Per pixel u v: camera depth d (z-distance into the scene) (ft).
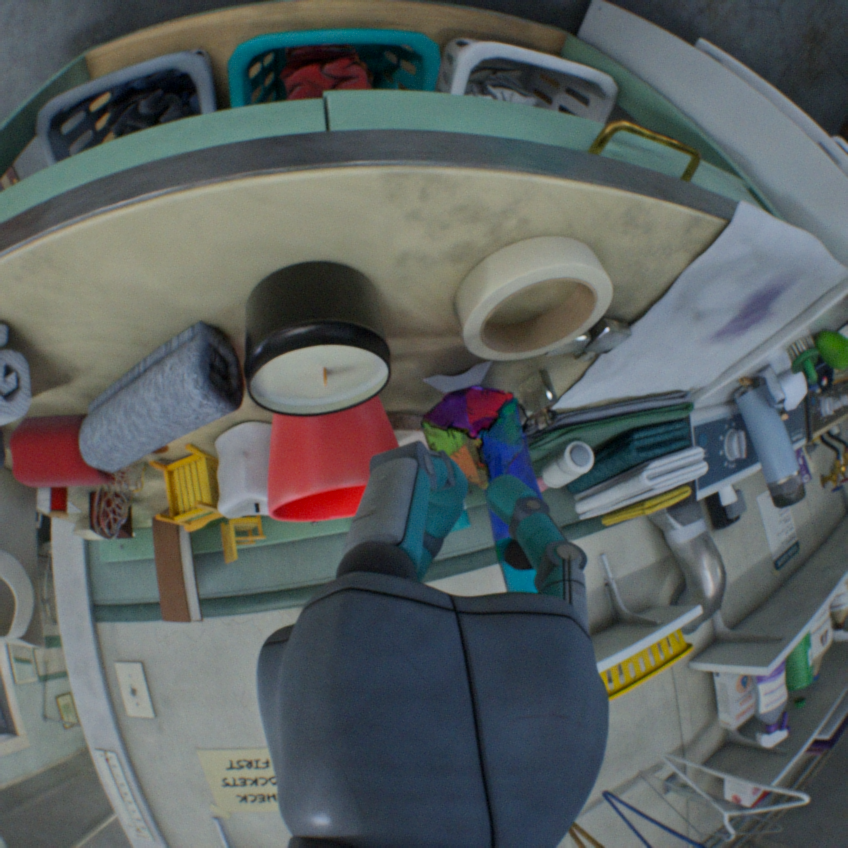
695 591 2.241
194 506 1.136
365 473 0.769
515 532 0.565
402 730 0.169
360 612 0.223
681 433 1.924
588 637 0.244
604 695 0.236
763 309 1.130
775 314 1.188
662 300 0.940
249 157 0.428
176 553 1.579
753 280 0.910
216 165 0.413
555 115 0.895
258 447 1.078
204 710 1.677
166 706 1.616
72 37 0.906
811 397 2.862
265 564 2.127
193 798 1.370
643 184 0.596
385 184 0.496
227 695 1.756
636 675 1.809
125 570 1.889
